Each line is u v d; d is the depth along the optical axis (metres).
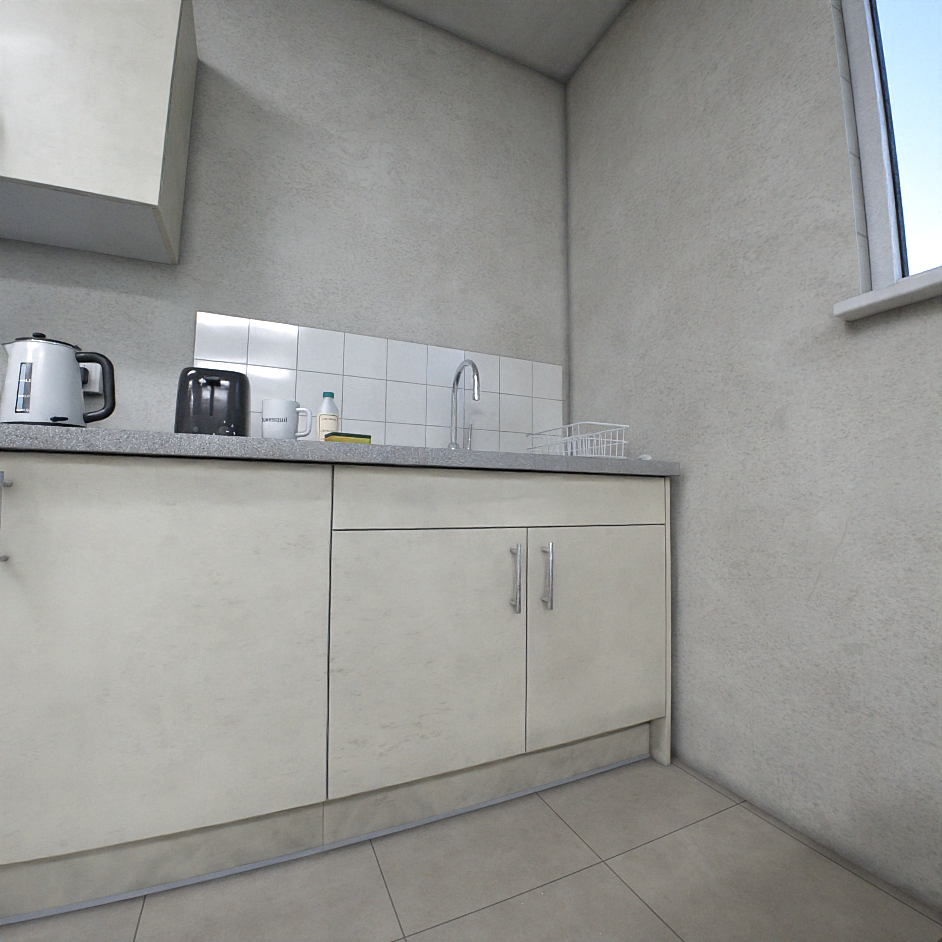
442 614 1.099
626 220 1.702
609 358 1.768
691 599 1.394
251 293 1.490
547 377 1.947
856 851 0.958
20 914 0.786
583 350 1.914
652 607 1.374
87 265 1.303
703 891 0.905
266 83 1.537
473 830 1.095
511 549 1.178
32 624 0.779
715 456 1.338
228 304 1.459
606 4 1.718
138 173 1.091
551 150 2.031
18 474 0.782
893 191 1.007
